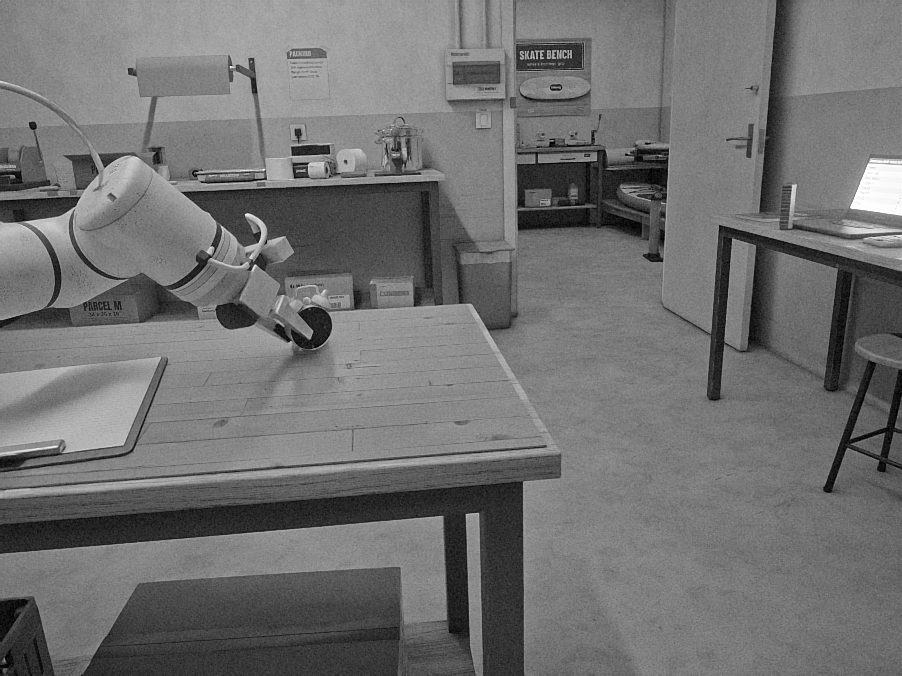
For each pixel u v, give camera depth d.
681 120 3.922
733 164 3.387
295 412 0.754
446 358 0.917
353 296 3.601
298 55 3.736
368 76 3.807
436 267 3.435
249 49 3.702
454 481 0.642
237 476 0.620
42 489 0.608
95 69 3.644
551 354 3.520
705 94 3.621
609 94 7.978
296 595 1.061
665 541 1.901
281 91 3.778
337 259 4.060
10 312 0.736
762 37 3.063
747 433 2.545
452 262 4.141
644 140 7.454
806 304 3.146
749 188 3.256
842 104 2.814
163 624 1.006
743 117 3.266
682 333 3.798
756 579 1.727
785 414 2.698
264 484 0.622
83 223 0.737
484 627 0.746
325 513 0.671
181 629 0.995
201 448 0.673
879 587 1.678
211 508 0.656
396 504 0.677
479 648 1.530
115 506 0.612
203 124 3.778
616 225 8.070
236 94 3.756
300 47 3.728
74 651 1.558
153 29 3.624
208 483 0.615
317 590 1.071
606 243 6.837
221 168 3.851
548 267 5.744
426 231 4.000
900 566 1.754
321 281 3.551
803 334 3.183
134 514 0.649
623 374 3.200
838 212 2.656
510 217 4.093
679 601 1.658
